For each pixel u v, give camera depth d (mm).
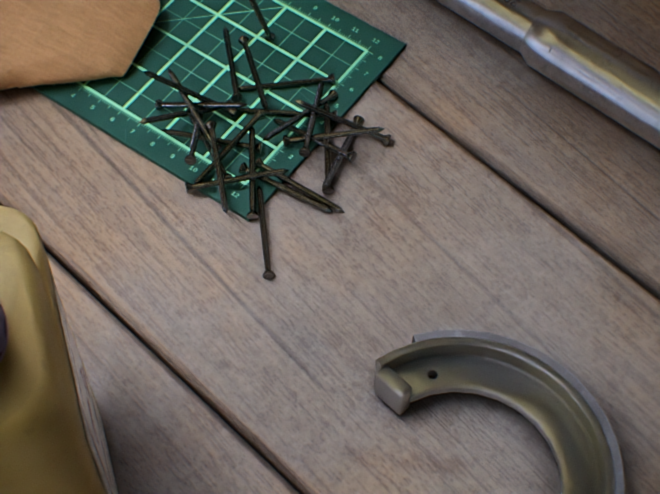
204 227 625
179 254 617
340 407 577
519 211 631
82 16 654
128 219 627
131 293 606
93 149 648
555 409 561
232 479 560
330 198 634
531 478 561
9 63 646
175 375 588
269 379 584
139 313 601
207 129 639
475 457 566
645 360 590
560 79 654
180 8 691
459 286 609
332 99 658
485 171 642
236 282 609
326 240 621
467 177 641
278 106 659
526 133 654
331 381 584
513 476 561
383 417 575
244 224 626
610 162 646
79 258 615
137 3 664
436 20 692
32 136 651
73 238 621
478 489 558
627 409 578
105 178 639
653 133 633
